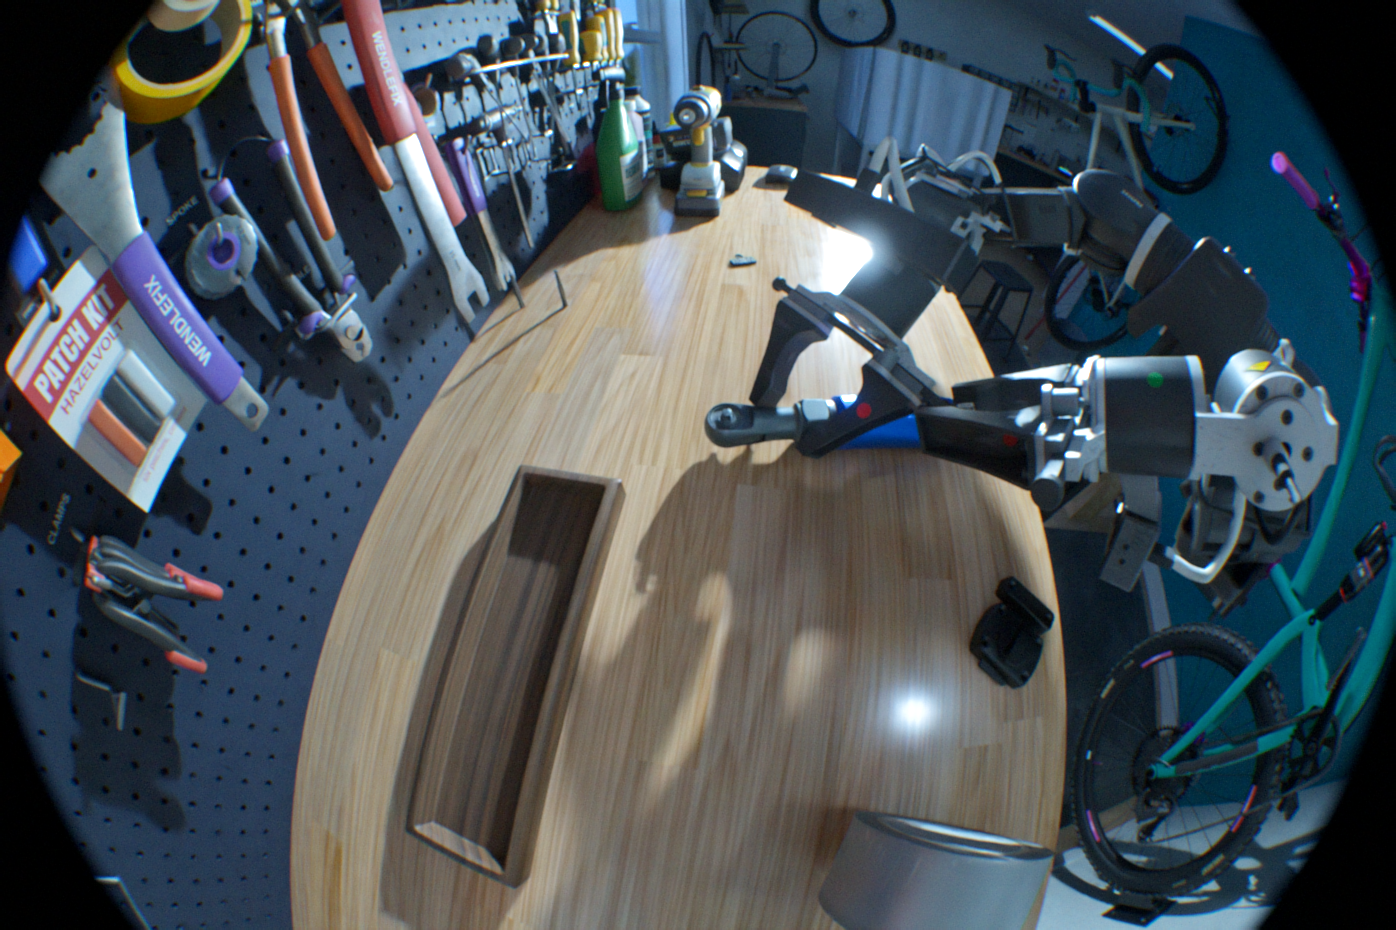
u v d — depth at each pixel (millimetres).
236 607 148
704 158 528
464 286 299
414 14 138
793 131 1952
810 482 302
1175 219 700
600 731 213
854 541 275
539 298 452
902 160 2728
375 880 131
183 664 73
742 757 203
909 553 267
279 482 192
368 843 148
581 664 235
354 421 264
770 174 645
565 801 187
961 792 174
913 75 1184
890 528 279
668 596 259
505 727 205
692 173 531
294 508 209
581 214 602
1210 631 337
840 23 1808
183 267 80
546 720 196
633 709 220
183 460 110
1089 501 1166
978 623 233
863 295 234
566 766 200
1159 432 92
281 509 195
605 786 194
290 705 180
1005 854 86
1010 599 233
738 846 172
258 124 83
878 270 226
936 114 1332
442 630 244
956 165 265
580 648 236
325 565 239
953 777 180
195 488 120
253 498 169
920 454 313
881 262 221
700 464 313
